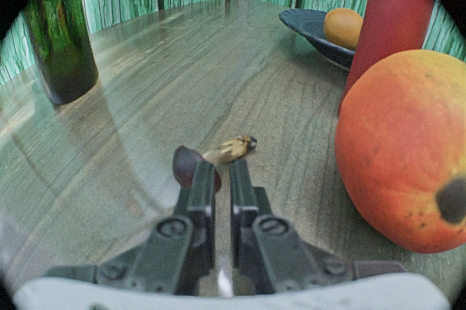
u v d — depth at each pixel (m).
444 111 0.057
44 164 0.155
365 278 0.053
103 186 0.146
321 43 0.216
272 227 0.068
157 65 0.259
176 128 0.185
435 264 0.107
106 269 0.051
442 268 0.104
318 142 0.180
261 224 0.070
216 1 0.539
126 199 0.141
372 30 0.128
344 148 0.104
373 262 0.058
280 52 0.293
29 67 0.318
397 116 0.073
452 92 0.055
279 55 0.285
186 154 0.122
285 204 0.143
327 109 0.210
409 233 0.077
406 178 0.072
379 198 0.085
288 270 0.050
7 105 0.226
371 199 0.091
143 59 0.273
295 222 0.135
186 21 0.391
